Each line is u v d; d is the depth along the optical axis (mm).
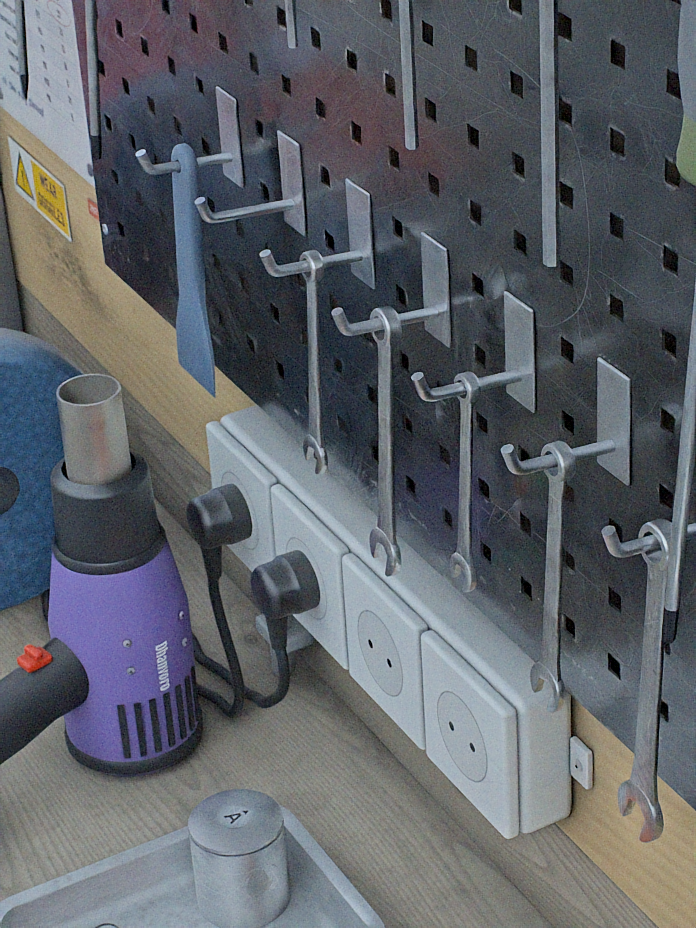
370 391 1261
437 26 1027
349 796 1371
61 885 1273
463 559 1086
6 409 1385
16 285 1821
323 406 1279
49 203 1671
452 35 1017
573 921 1237
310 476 1327
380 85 1095
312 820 1354
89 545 1317
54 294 1732
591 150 941
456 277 1085
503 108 996
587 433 1017
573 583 1073
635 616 1028
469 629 1189
